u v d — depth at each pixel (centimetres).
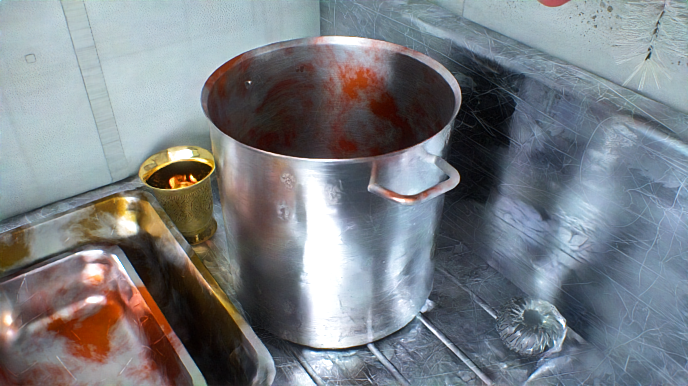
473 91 64.8
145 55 75.5
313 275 55.5
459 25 66.0
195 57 79.7
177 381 54.2
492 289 69.9
